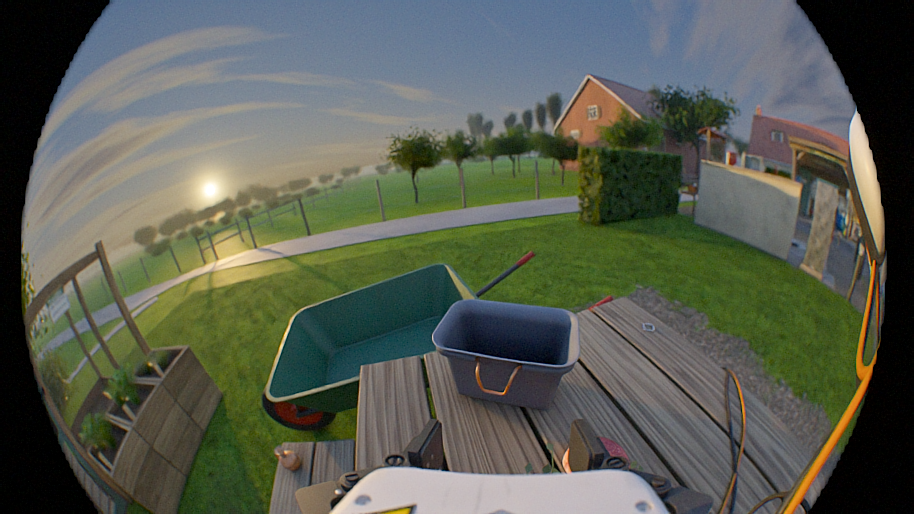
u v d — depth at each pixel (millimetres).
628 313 543
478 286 2283
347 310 1160
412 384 444
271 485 697
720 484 134
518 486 59
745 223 2301
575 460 100
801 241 1949
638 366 392
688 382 318
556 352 400
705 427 228
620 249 2676
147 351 872
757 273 1596
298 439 962
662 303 1623
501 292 2141
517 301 1984
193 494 478
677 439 236
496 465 285
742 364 858
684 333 1275
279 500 385
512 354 438
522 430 332
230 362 1461
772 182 1644
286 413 937
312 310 1118
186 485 501
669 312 1507
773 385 604
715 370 313
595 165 3193
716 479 145
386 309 1205
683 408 278
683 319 1397
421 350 1056
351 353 1110
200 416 878
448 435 340
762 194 1878
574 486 54
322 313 1131
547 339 398
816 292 867
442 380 450
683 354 380
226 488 600
